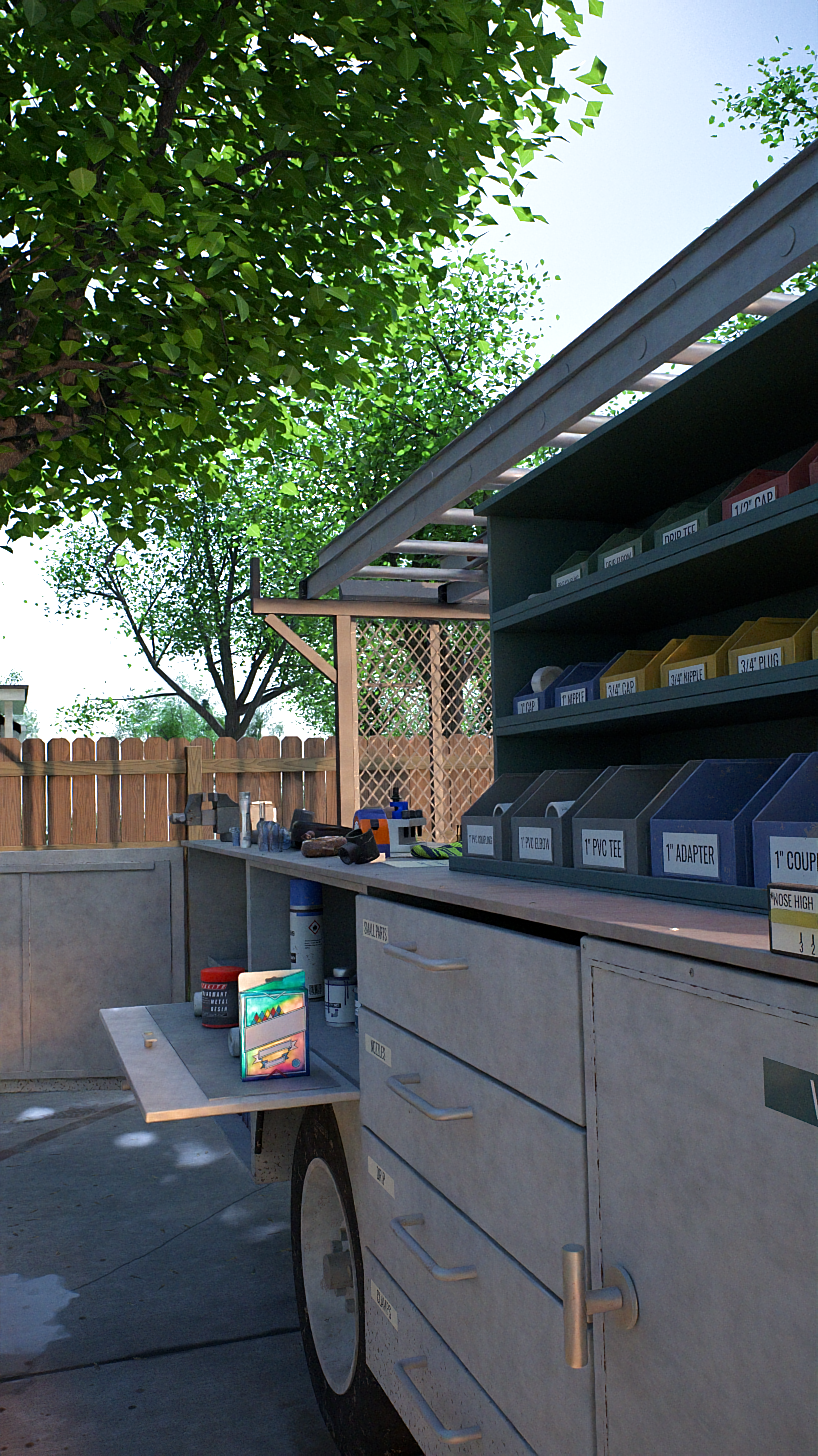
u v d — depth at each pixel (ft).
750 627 3.804
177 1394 7.121
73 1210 10.411
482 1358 3.824
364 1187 5.091
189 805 9.700
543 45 21.468
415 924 4.429
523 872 4.494
